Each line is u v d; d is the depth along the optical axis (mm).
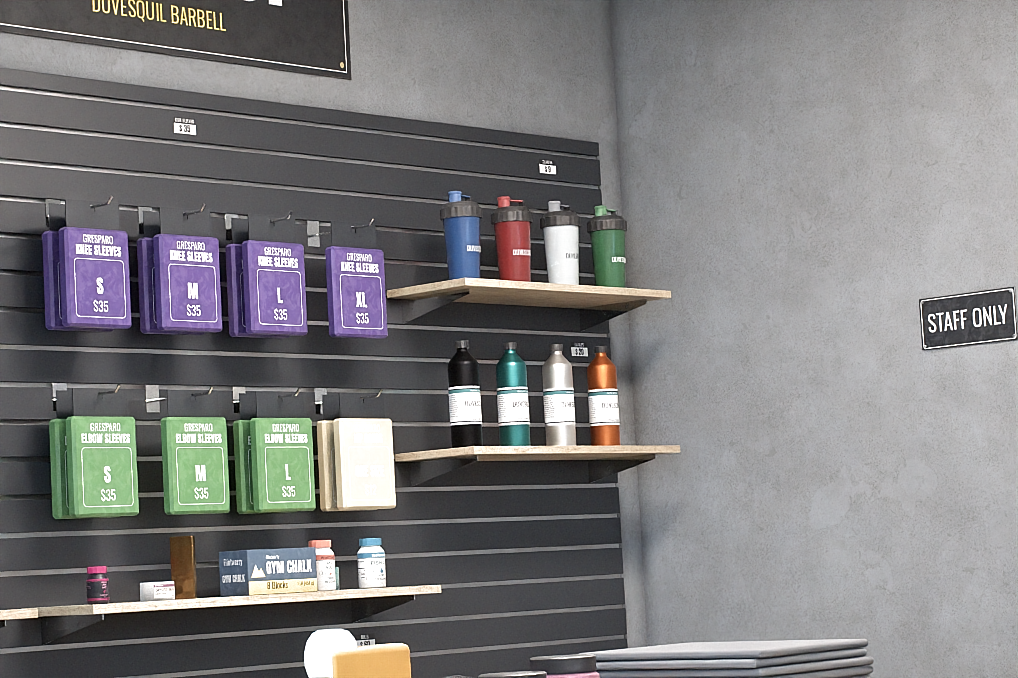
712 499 6357
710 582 6353
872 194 6046
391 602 5652
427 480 5956
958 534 5850
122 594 5286
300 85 5824
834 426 6103
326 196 5817
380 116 5968
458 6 6230
